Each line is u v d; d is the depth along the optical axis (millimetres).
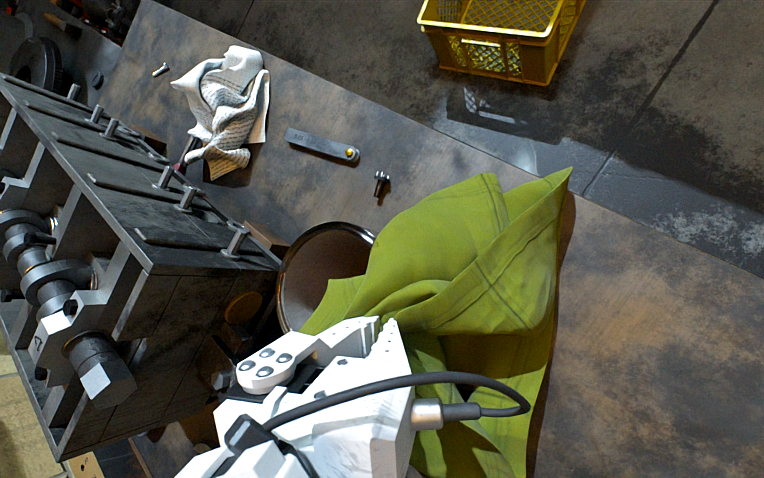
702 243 891
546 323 229
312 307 276
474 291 196
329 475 104
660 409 218
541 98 1107
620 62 1019
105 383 203
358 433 99
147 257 212
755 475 196
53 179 310
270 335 366
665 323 221
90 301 220
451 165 297
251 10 1796
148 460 432
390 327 183
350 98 353
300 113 381
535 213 213
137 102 536
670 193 932
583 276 244
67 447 231
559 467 238
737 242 862
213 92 378
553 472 239
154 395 268
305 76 384
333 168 353
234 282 270
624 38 1021
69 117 364
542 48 940
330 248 275
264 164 398
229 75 392
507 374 234
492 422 224
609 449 227
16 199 298
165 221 271
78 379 239
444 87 1262
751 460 197
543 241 221
